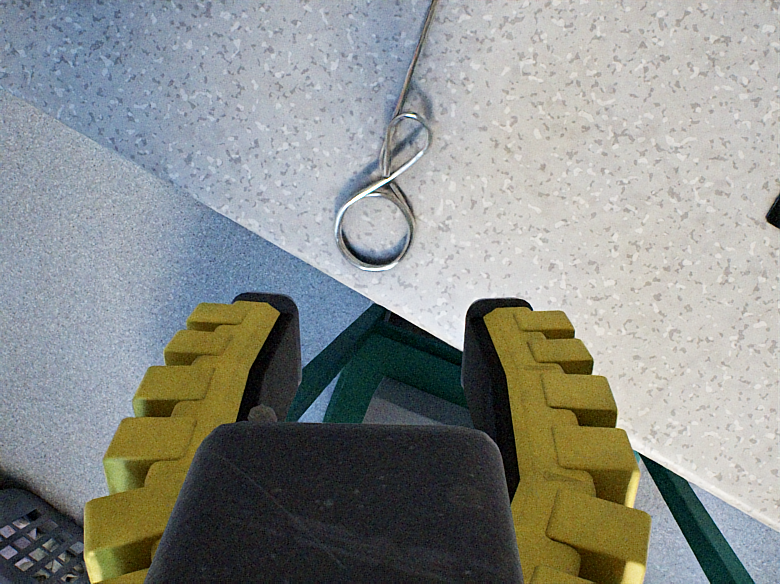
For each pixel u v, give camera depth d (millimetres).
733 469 250
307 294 1218
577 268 248
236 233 1220
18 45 264
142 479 100
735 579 582
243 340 127
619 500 101
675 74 234
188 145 260
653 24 233
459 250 252
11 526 1226
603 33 236
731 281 241
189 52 255
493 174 247
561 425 107
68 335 1291
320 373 699
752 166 235
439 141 248
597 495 101
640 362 249
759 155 234
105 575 86
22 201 1266
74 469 1329
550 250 248
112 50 259
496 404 115
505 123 244
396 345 980
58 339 1295
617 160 241
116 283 1264
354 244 257
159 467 98
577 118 241
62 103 265
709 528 676
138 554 87
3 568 1127
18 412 1328
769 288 240
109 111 263
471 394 139
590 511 91
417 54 241
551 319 135
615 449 102
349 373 995
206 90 257
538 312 137
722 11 230
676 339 247
